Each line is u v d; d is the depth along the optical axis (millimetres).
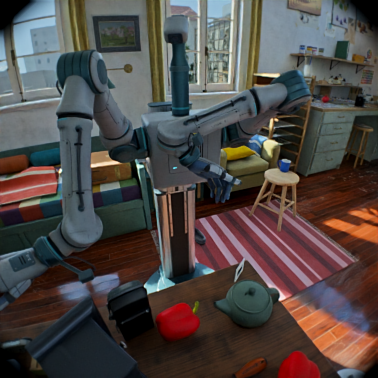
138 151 694
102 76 440
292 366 348
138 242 1827
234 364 414
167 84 2327
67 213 410
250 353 431
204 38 2266
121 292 417
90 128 421
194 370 405
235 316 462
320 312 1260
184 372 402
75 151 401
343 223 2004
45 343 244
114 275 1535
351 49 2972
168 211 1070
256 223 2023
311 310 1277
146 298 421
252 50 2379
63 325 265
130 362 245
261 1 2122
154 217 2125
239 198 2411
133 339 459
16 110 1883
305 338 450
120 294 413
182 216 1116
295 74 512
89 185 428
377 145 3200
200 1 2067
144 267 1600
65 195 412
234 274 614
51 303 1320
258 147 2346
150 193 2085
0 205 1500
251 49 2380
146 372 401
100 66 428
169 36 560
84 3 1624
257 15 2221
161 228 1123
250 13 2244
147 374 398
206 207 2265
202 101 2565
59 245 401
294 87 512
